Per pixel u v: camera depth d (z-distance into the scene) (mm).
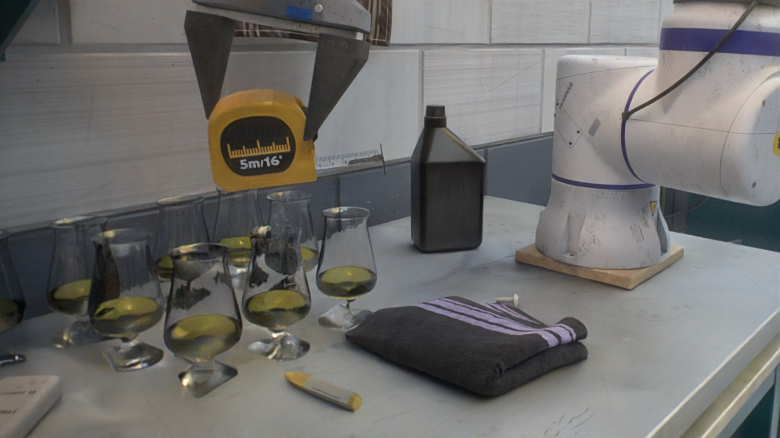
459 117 1426
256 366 740
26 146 820
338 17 514
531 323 804
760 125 847
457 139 1118
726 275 1060
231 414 649
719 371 767
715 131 858
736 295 980
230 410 656
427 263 1075
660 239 1066
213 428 626
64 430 617
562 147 1045
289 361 753
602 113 985
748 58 857
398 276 1017
